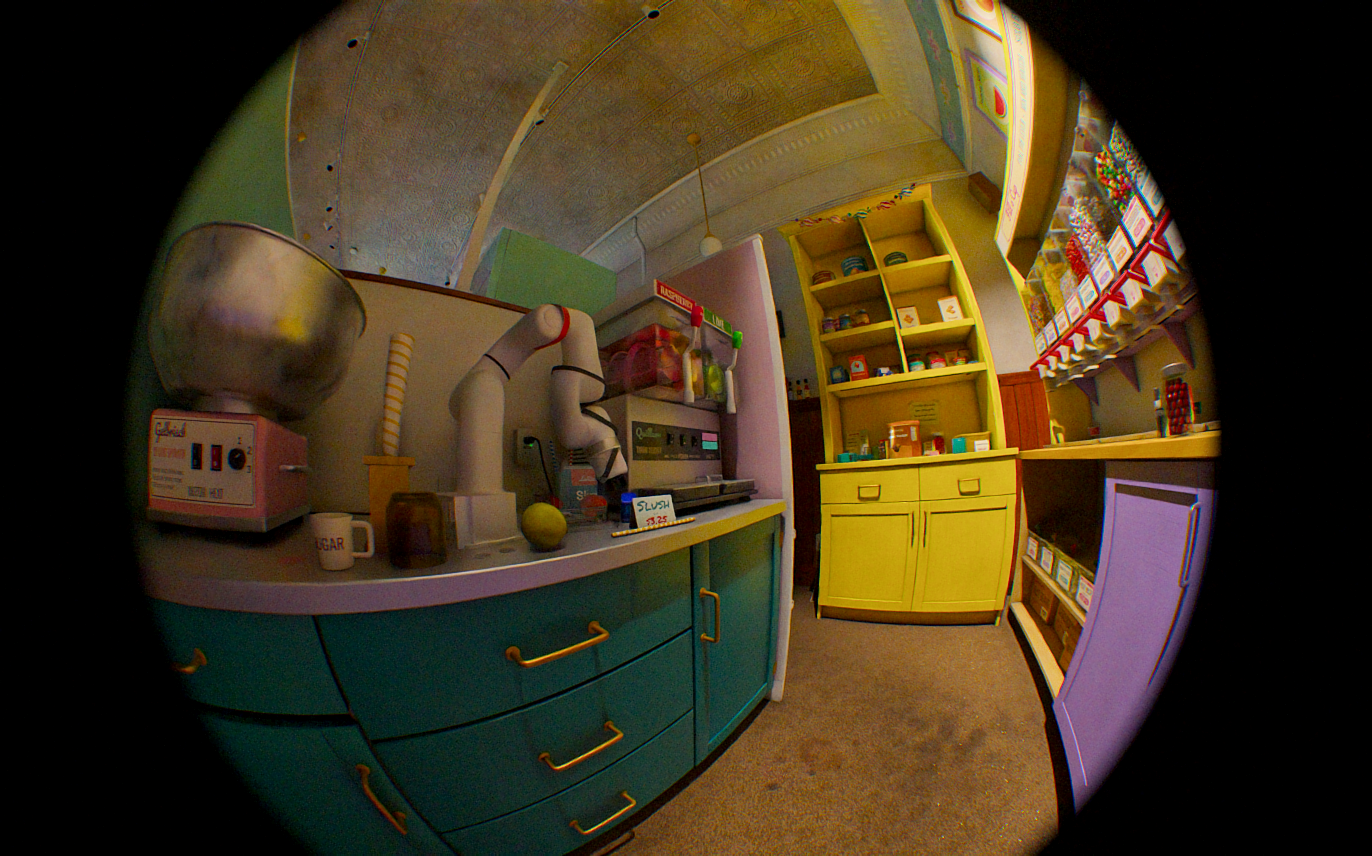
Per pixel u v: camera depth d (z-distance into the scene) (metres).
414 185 1.790
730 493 0.865
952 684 0.617
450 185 2.009
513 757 0.255
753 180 2.343
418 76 0.638
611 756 0.372
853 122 1.457
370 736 0.130
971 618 0.931
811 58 0.941
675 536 0.530
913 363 1.357
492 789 0.209
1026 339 1.024
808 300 1.752
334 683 0.127
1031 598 0.682
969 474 1.020
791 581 0.915
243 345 0.116
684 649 0.545
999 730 0.285
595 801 0.317
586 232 3.313
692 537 0.564
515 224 2.921
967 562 0.980
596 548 0.416
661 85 1.393
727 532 0.657
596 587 0.418
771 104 1.515
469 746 0.219
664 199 2.825
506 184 2.264
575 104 1.497
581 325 0.615
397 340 0.328
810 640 1.283
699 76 1.297
